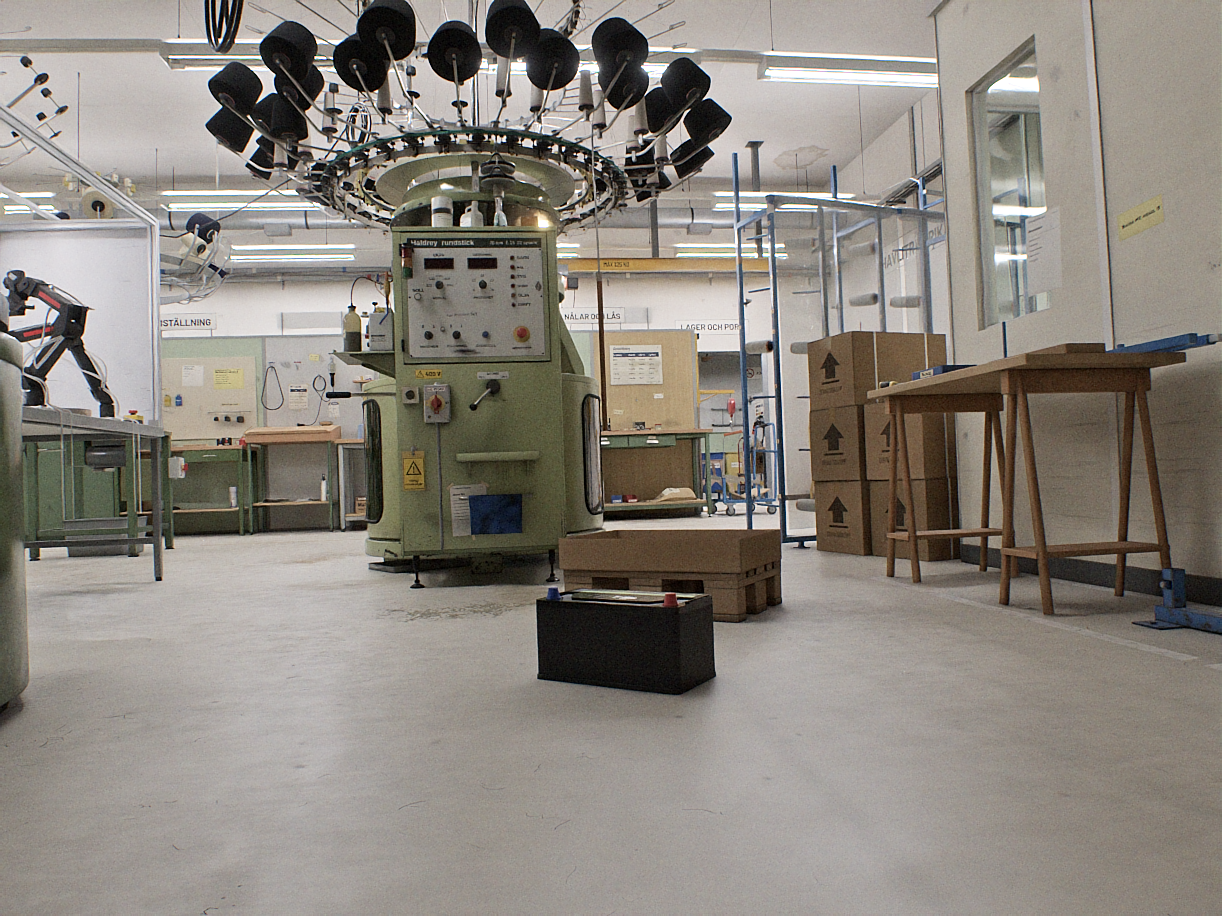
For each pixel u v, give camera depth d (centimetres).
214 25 188.5
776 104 977.2
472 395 357.8
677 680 169.7
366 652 223.0
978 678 172.5
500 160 403.3
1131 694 155.1
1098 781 113.7
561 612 184.2
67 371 417.3
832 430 443.4
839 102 975.9
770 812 108.8
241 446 808.0
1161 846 93.2
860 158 1139.7
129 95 885.9
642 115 418.9
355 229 1181.0
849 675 179.9
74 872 96.2
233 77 384.9
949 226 382.1
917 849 96.2
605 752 135.5
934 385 291.4
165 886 92.6
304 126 407.2
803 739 138.2
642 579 263.6
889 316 1074.1
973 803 108.6
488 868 95.7
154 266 419.3
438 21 772.4
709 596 182.3
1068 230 301.7
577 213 525.7
